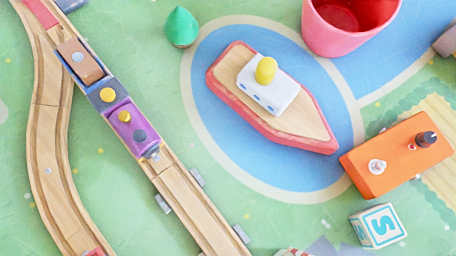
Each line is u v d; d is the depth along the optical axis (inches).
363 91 22.10
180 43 21.13
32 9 21.72
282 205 20.47
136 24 22.36
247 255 19.39
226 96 20.45
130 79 21.62
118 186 20.30
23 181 20.16
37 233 19.64
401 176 19.72
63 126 20.39
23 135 20.67
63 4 21.92
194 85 21.72
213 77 20.45
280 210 20.41
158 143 18.74
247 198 20.46
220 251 19.36
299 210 20.45
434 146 20.14
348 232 20.33
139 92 21.48
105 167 20.48
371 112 21.85
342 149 21.30
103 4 22.52
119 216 19.97
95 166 20.47
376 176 19.66
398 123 21.77
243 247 19.45
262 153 21.04
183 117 21.28
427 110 22.01
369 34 18.74
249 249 19.90
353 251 20.13
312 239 20.16
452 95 22.27
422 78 22.43
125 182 20.36
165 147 20.39
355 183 20.61
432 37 23.01
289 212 20.41
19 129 20.73
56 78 20.94
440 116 21.97
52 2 21.87
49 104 20.61
